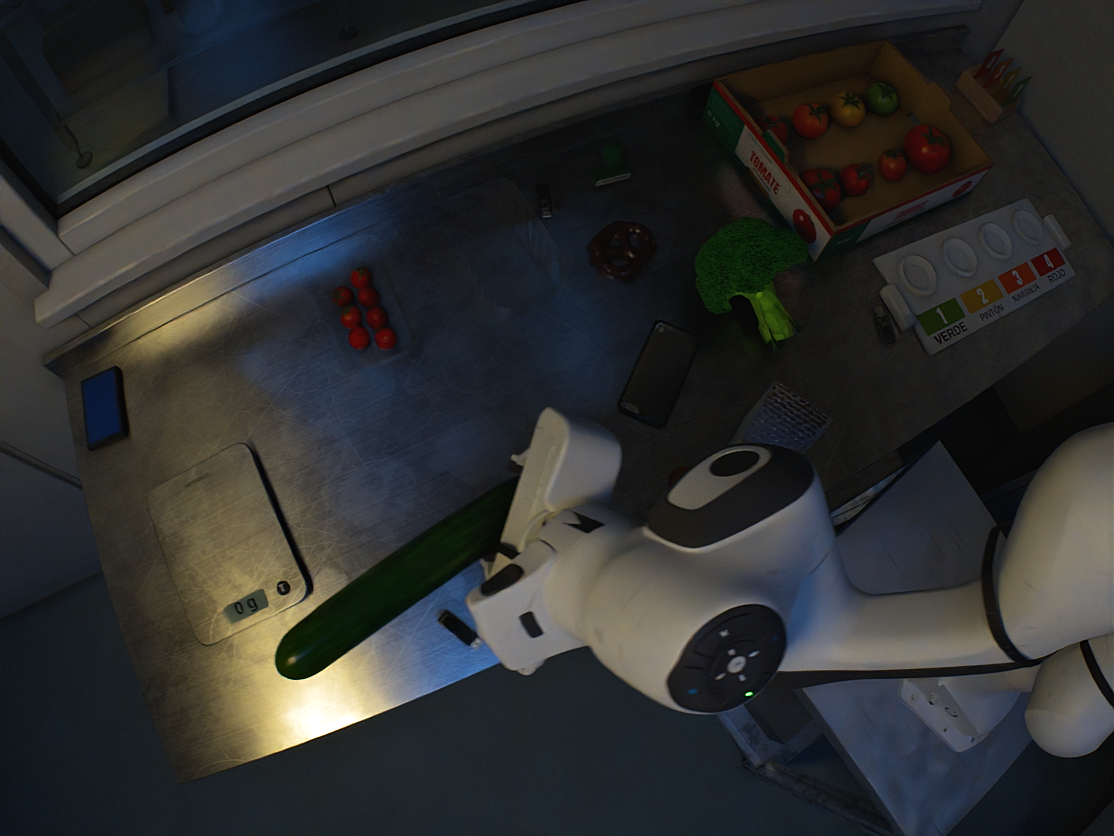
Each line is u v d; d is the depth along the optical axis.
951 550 0.860
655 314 0.932
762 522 0.386
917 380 0.913
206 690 0.751
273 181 0.780
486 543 0.592
